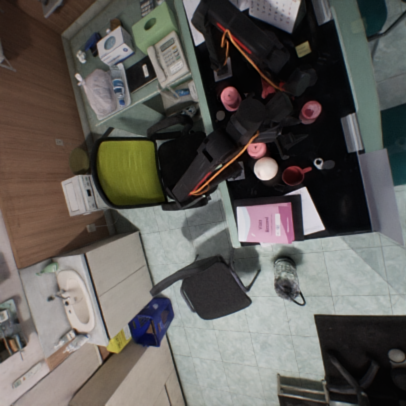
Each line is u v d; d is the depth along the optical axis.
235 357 1.904
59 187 1.813
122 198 1.100
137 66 1.046
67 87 2.095
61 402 1.442
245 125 0.375
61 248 1.719
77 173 1.818
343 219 0.763
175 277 1.062
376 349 1.403
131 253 1.951
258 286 1.712
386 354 1.381
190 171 0.492
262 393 1.840
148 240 2.138
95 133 2.241
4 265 1.341
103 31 1.126
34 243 1.535
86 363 1.681
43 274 1.538
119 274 1.763
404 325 1.315
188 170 0.496
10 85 1.581
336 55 0.698
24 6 1.739
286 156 0.431
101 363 1.799
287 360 1.696
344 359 1.502
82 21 2.046
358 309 1.424
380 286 1.350
